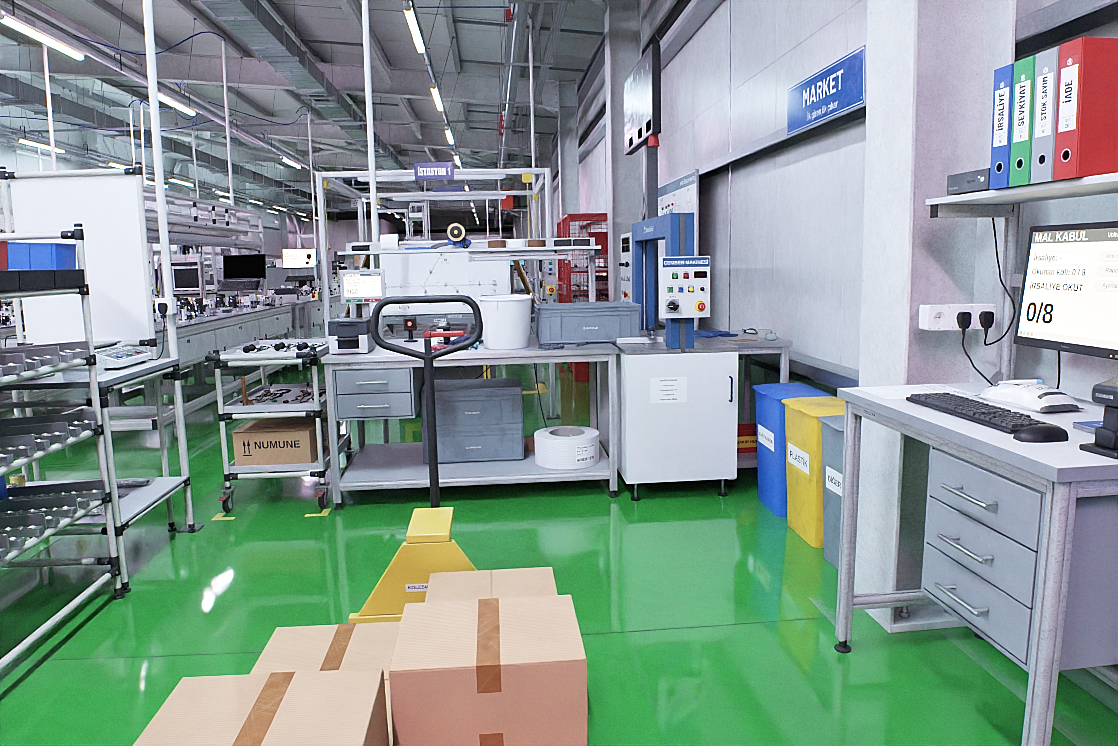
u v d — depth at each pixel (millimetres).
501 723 1451
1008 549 1607
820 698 2192
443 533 2357
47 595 2987
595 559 3295
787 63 4529
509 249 4480
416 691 1427
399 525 3781
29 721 2122
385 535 3643
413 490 4371
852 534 2394
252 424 4274
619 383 4168
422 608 1677
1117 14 2083
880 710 2119
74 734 2064
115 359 3191
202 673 2397
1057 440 1619
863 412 2250
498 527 3726
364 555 3392
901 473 2482
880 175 2527
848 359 3894
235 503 4180
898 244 2432
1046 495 1484
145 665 2445
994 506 1652
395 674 1418
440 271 6324
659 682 2308
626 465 4030
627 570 3168
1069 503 1451
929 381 2599
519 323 4079
